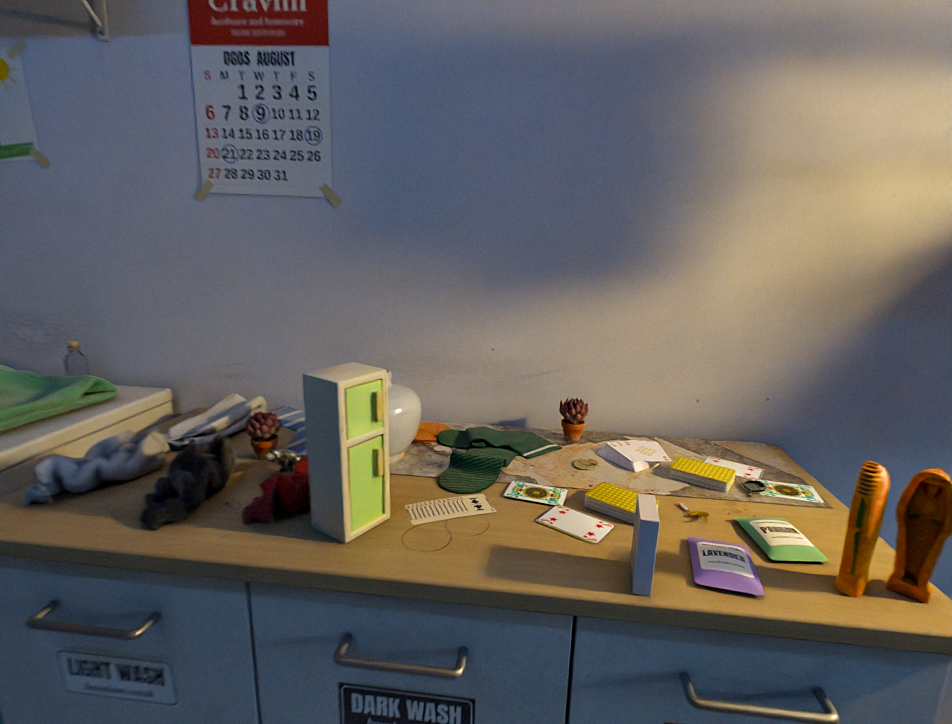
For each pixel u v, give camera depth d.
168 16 0.974
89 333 1.148
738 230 0.935
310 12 0.940
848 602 0.555
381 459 0.660
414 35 0.929
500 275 1.007
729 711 0.534
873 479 0.536
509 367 1.046
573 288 0.995
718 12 0.863
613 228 0.961
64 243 1.106
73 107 1.036
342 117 0.977
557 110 0.928
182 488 0.670
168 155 1.035
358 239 1.025
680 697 0.586
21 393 1.002
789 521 0.718
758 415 1.006
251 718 0.672
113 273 1.108
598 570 0.600
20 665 0.702
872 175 0.889
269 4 0.946
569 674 0.618
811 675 0.559
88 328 1.145
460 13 0.912
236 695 0.666
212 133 1.012
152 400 1.082
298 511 0.714
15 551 0.636
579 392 1.040
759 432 1.013
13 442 0.823
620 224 0.958
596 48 0.898
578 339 1.016
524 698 0.612
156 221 1.069
